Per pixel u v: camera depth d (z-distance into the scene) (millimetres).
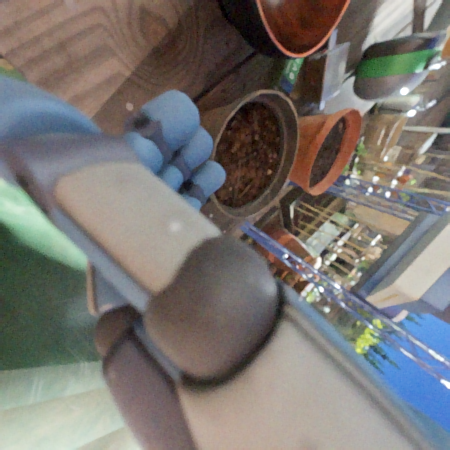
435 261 354
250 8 100
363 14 229
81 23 108
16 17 95
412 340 602
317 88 224
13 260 170
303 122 210
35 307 151
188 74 154
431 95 2955
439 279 354
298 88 232
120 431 170
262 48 124
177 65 146
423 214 647
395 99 1793
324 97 229
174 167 67
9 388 96
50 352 118
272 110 140
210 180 80
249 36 120
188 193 80
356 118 205
